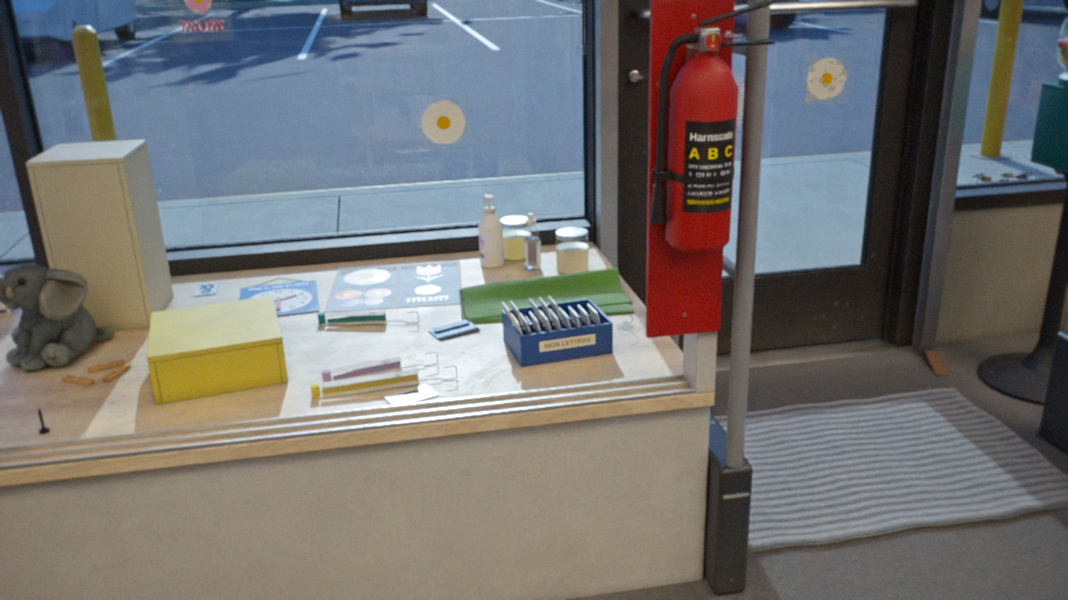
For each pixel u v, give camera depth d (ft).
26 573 5.467
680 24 4.936
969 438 8.040
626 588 6.306
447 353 6.474
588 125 8.611
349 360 6.411
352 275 8.049
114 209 6.733
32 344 6.367
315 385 5.877
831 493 7.305
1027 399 8.652
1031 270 9.858
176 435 5.482
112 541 5.496
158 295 7.248
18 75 7.582
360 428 5.467
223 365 5.922
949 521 6.896
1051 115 8.192
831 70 8.943
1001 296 9.904
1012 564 6.461
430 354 6.467
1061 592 6.174
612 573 6.241
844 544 6.729
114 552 5.523
